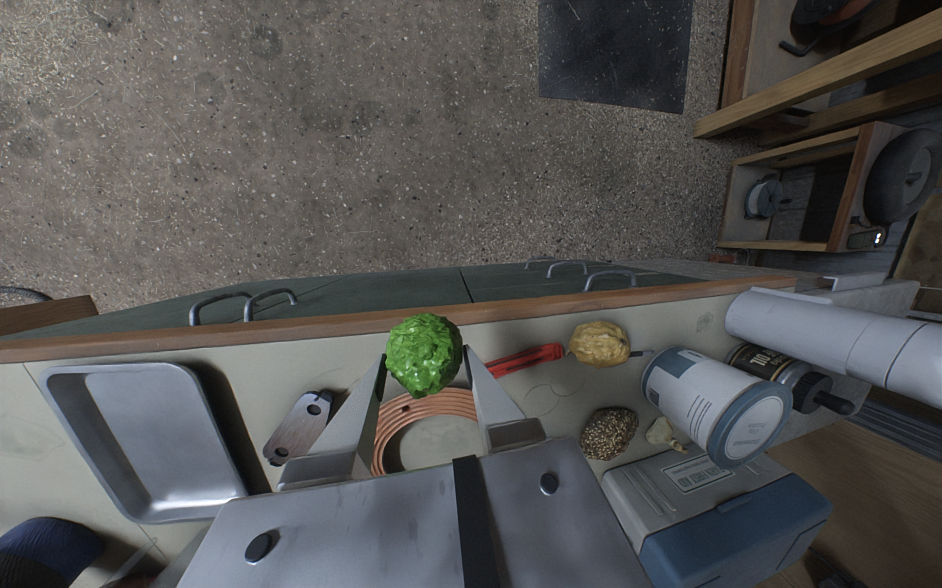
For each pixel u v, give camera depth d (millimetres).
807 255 1239
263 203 896
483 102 951
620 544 59
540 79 963
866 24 854
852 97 1006
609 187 1149
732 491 344
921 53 530
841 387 559
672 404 308
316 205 936
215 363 244
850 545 411
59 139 705
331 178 921
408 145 943
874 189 777
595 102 1028
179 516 265
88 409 223
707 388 274
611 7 931
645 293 331
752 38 855
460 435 331
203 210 858
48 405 219
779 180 1306
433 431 321
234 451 275
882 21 814
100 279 839
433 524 62
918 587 339
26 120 671
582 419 368
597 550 58
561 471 76
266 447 261
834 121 946
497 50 906
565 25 921
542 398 340
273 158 862
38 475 235
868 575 365
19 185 710
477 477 72
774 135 1165
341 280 760
